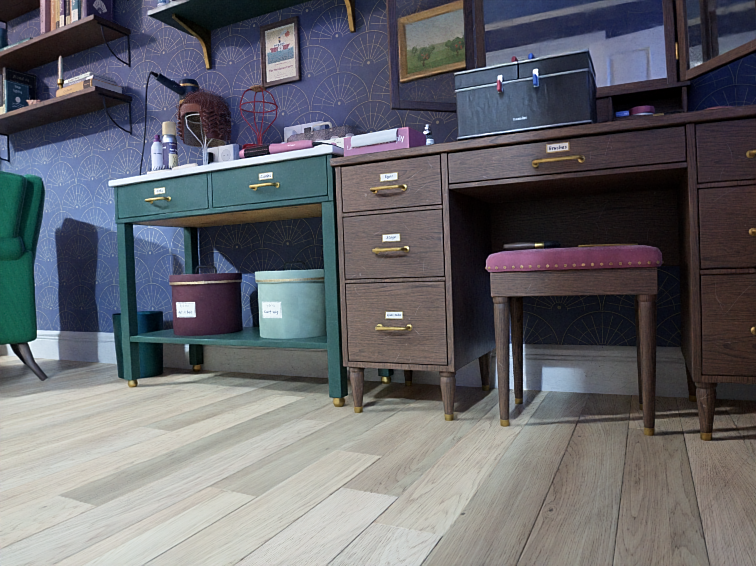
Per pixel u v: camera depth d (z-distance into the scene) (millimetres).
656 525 859
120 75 2667
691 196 1225
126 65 2647
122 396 1967
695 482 1017
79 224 2836
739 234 1187
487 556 796
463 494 1023
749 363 1187
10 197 2195
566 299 1804
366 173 1577
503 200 1787
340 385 1704
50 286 2962
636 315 1528
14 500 1041
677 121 1221
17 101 2825
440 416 1568
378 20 2057
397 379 2060
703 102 1608
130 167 2655
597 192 1653
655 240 1649
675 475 1056
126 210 2079
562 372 1801
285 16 2236
